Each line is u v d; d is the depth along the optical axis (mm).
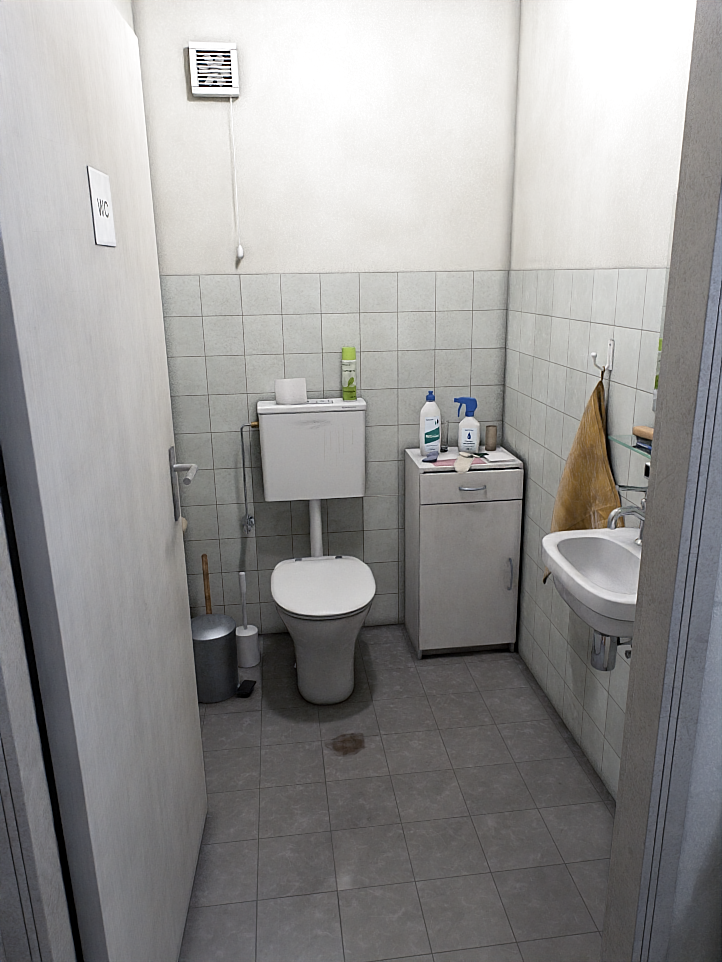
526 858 1866
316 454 2726
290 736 2372
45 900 925
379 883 1796
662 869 1038
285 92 2497
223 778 2179
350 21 2462
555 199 2292
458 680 2682
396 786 2134
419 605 2753
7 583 850
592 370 2071
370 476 2917
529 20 2438
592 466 1988
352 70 2505
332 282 2688
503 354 2849
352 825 1986
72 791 1015
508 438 2862
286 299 2683
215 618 2598
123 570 1257
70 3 1075
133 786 1274
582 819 1995
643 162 1746
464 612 2781
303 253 2651
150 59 2416
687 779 998
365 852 1892
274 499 2757
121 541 1251
